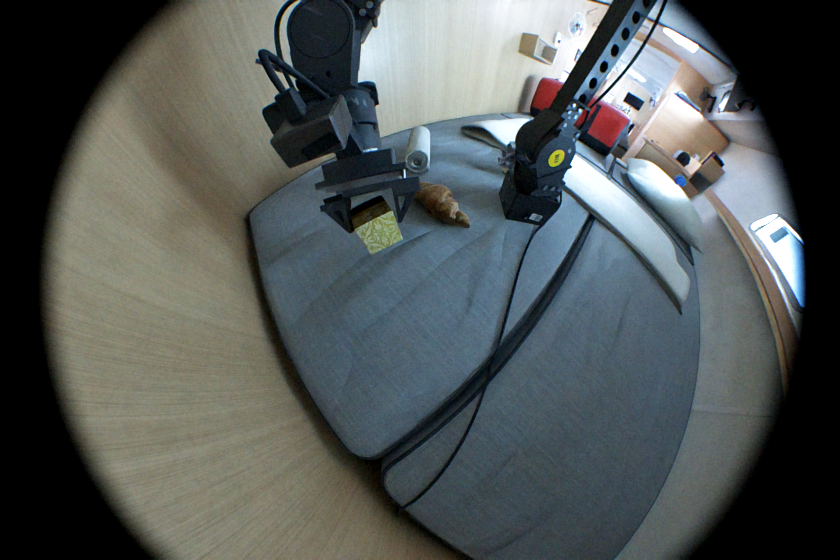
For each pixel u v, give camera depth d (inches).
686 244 14.19
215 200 10.38
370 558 2.62
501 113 29.25
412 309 10.02
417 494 5.88
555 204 10.43
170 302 3.61
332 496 4.68
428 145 14.61
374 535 3.88
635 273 10.85
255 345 8.14
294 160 3.07
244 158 11.27
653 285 10.23
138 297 2.11
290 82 2.89
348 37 2.30
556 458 6.05
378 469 8.92
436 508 5.44
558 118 5.59
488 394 8.24
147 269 2.74
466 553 3.91
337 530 3.20
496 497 5.49
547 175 8.36
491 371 9.22
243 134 9.53
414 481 6.22
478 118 25.20
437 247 11.63
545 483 5.45
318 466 5.70
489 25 10.83
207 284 6.46
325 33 1.99
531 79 24.11
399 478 6.31
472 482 6.05
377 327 9.63
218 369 4.71
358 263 11.31
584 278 10.86
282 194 15.43
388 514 5.64
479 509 5.24
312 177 16.39
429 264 11.13
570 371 8.20
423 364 8.86
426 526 4.99
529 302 10.40
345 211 7.77
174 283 4.12
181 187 5.78
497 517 4.87
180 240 5.15
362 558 2.47
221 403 3.88
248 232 15.46
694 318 8.41
